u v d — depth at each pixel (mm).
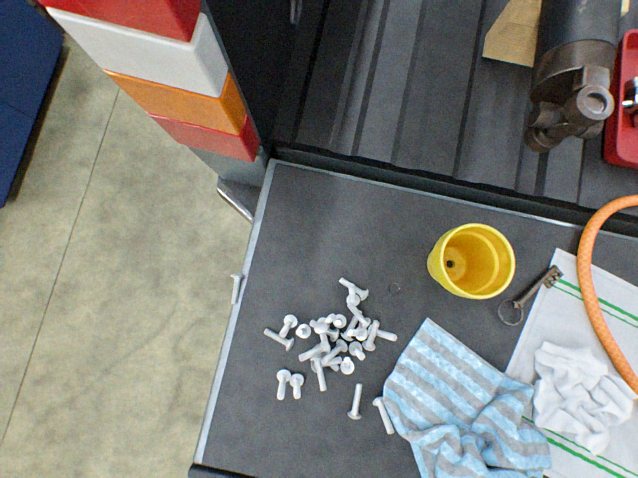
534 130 419
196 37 242
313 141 515
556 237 503
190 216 1402
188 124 391
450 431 426
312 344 473
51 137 1434
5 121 1263
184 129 409
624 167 521
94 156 1427
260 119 437
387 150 515
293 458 452
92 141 1436
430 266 463
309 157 566
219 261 1379
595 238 504
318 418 460
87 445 1271
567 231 505
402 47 540
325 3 553
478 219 504
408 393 459
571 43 372
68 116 1449
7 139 1285
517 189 518
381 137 518
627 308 490
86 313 1338
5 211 1386
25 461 1259
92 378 1305
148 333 1333
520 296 489
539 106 387
